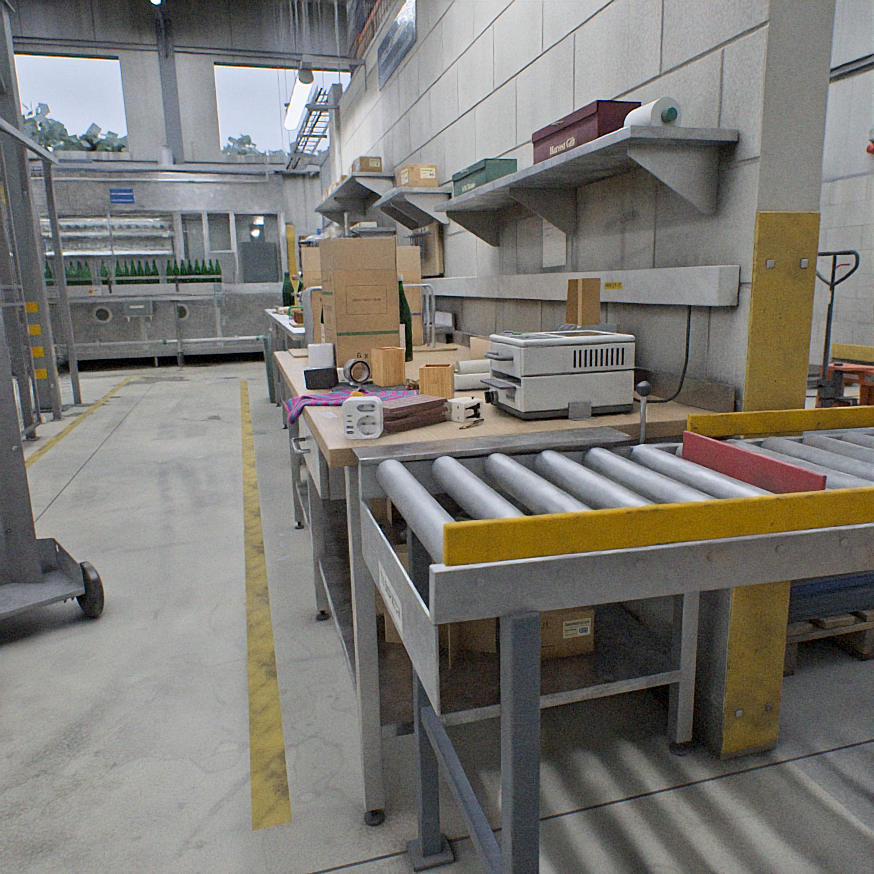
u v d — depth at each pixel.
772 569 0.858
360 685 1.385
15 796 1.563
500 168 2.288
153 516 3.469
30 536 2.353
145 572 2.784
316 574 2.313
